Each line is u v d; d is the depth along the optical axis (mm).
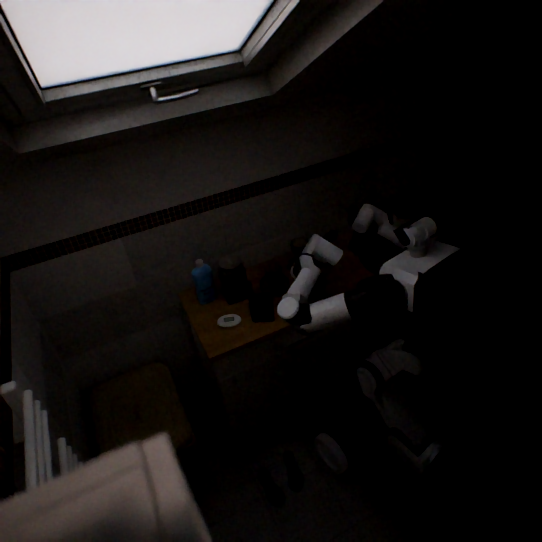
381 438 2113
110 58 1064
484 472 2118
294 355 1929
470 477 1765
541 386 2462
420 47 1427
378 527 1963
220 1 937
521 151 2429
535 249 2557
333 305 1374
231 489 2138
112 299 1834
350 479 2136
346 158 1991
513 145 2462
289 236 2089
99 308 1829
